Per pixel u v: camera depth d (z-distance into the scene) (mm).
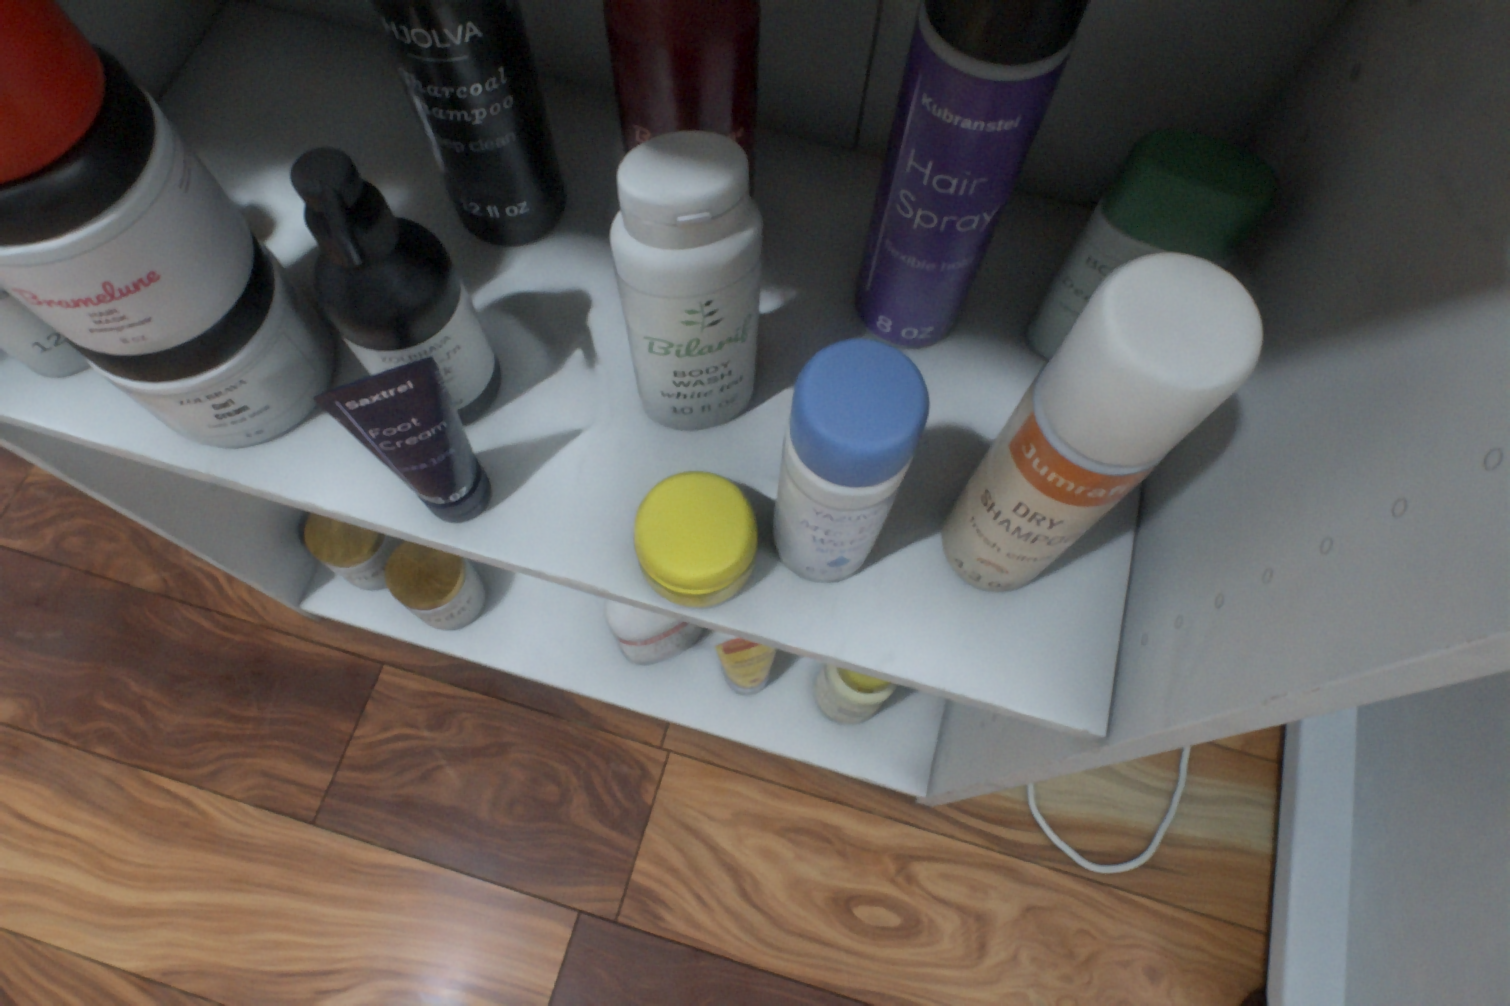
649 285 338
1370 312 286
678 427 448
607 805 809
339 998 749
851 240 497
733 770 823
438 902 777
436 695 841
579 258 488
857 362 302
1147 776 828
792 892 786
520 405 456
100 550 885
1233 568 329
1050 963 770
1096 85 438
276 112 520
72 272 316
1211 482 370
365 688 842
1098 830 810
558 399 457
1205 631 338
